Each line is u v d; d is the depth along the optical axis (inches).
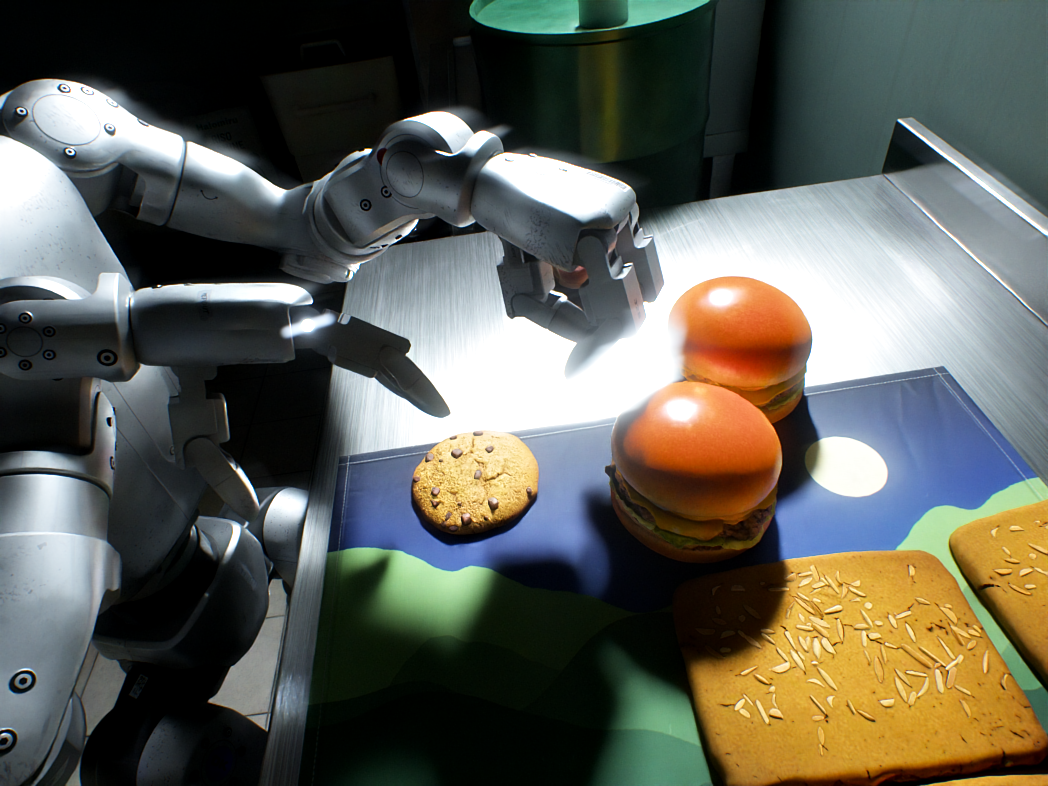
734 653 13.62
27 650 9.66
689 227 26.40
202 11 86.60
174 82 86.87
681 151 30.72
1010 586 13.94
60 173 16.00
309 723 13.98
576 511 17.12
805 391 19.24
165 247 86.86
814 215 26.02
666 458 14.23
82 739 10.88
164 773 20.30
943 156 23.69
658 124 29.02
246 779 22.26
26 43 87.18
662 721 13.24
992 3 22.01
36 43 87.30
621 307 13.94
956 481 16.47
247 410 73.32
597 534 16.55
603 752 12.95
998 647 13.51
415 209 15.56
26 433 11.61
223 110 81.13
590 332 14.96
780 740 12.36
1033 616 13.45
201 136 81.66
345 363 13.44
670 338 18.24
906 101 27.38
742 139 43.10
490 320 23.47
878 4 28.28
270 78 70.79
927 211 25.02
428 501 17.47
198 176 18.57
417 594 15.91
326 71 70.83
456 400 20.72
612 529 16.61
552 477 18.01
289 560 26.71
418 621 15.40
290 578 27.33
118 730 20.97
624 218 14.69
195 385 13.23
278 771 13.43
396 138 14.87
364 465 19.09
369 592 16.09
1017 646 13.48
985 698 12.46
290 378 76.48
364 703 14.16
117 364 12.06
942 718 12.29
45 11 84.87
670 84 28.07
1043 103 20.58
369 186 15.57
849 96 31.65
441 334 23.21
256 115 96.44
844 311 21.70
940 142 24.35
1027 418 17.72
